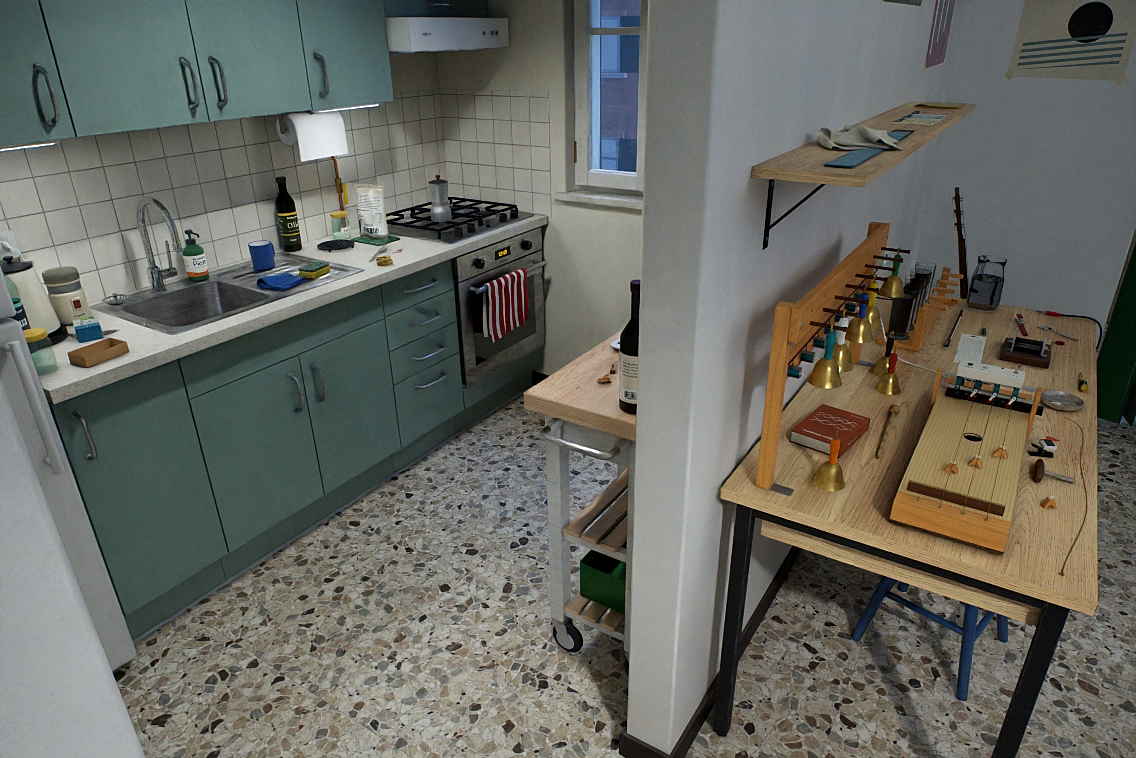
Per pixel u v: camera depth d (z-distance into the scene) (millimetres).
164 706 2003
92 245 2329
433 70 3396
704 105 1145
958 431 1665
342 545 2634
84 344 2033
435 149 3517
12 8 1751
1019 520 1453
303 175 2932
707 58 1116
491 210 3300
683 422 1387
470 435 3343
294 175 2897
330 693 2038
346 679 2083
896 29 2083
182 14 2087
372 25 2650
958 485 1469
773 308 1659
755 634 2215
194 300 2508
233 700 2020
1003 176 3160
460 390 3187
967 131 3172
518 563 2531
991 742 1862
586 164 3209
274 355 2339
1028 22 2918
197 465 2194
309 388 2488
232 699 2023
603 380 1813
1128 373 3173
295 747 1883
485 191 3528
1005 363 2132
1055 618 1307
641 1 2816
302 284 2507
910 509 1414
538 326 3552
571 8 3015
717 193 1232
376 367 2731
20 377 1653
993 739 1869
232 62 2244
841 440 1687
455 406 3183
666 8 1122
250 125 2693
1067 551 1364
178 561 2211
